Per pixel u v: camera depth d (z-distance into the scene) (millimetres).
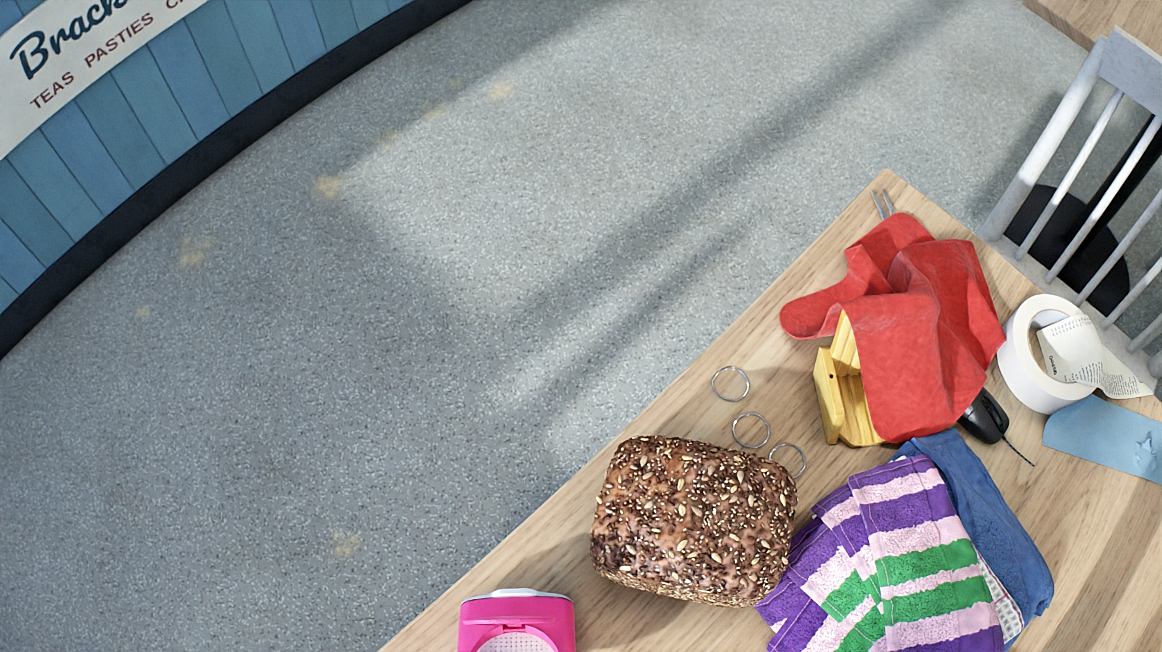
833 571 516
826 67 1868
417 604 1240
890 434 598
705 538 498
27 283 1435
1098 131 814
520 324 1505
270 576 1257
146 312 1531
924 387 583
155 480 1341
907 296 567
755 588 494
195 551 1274
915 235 704
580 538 574
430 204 1652
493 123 1767
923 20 1993
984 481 569
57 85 1201
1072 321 619
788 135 1744
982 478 571
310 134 1770
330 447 1382
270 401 1428
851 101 1806
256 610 1224
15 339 1481
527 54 1887
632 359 1466
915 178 1685
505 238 1605
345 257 1589
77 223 1470
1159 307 1506
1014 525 537
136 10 1246
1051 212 943
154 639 1182
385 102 1814
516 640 492
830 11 1991
